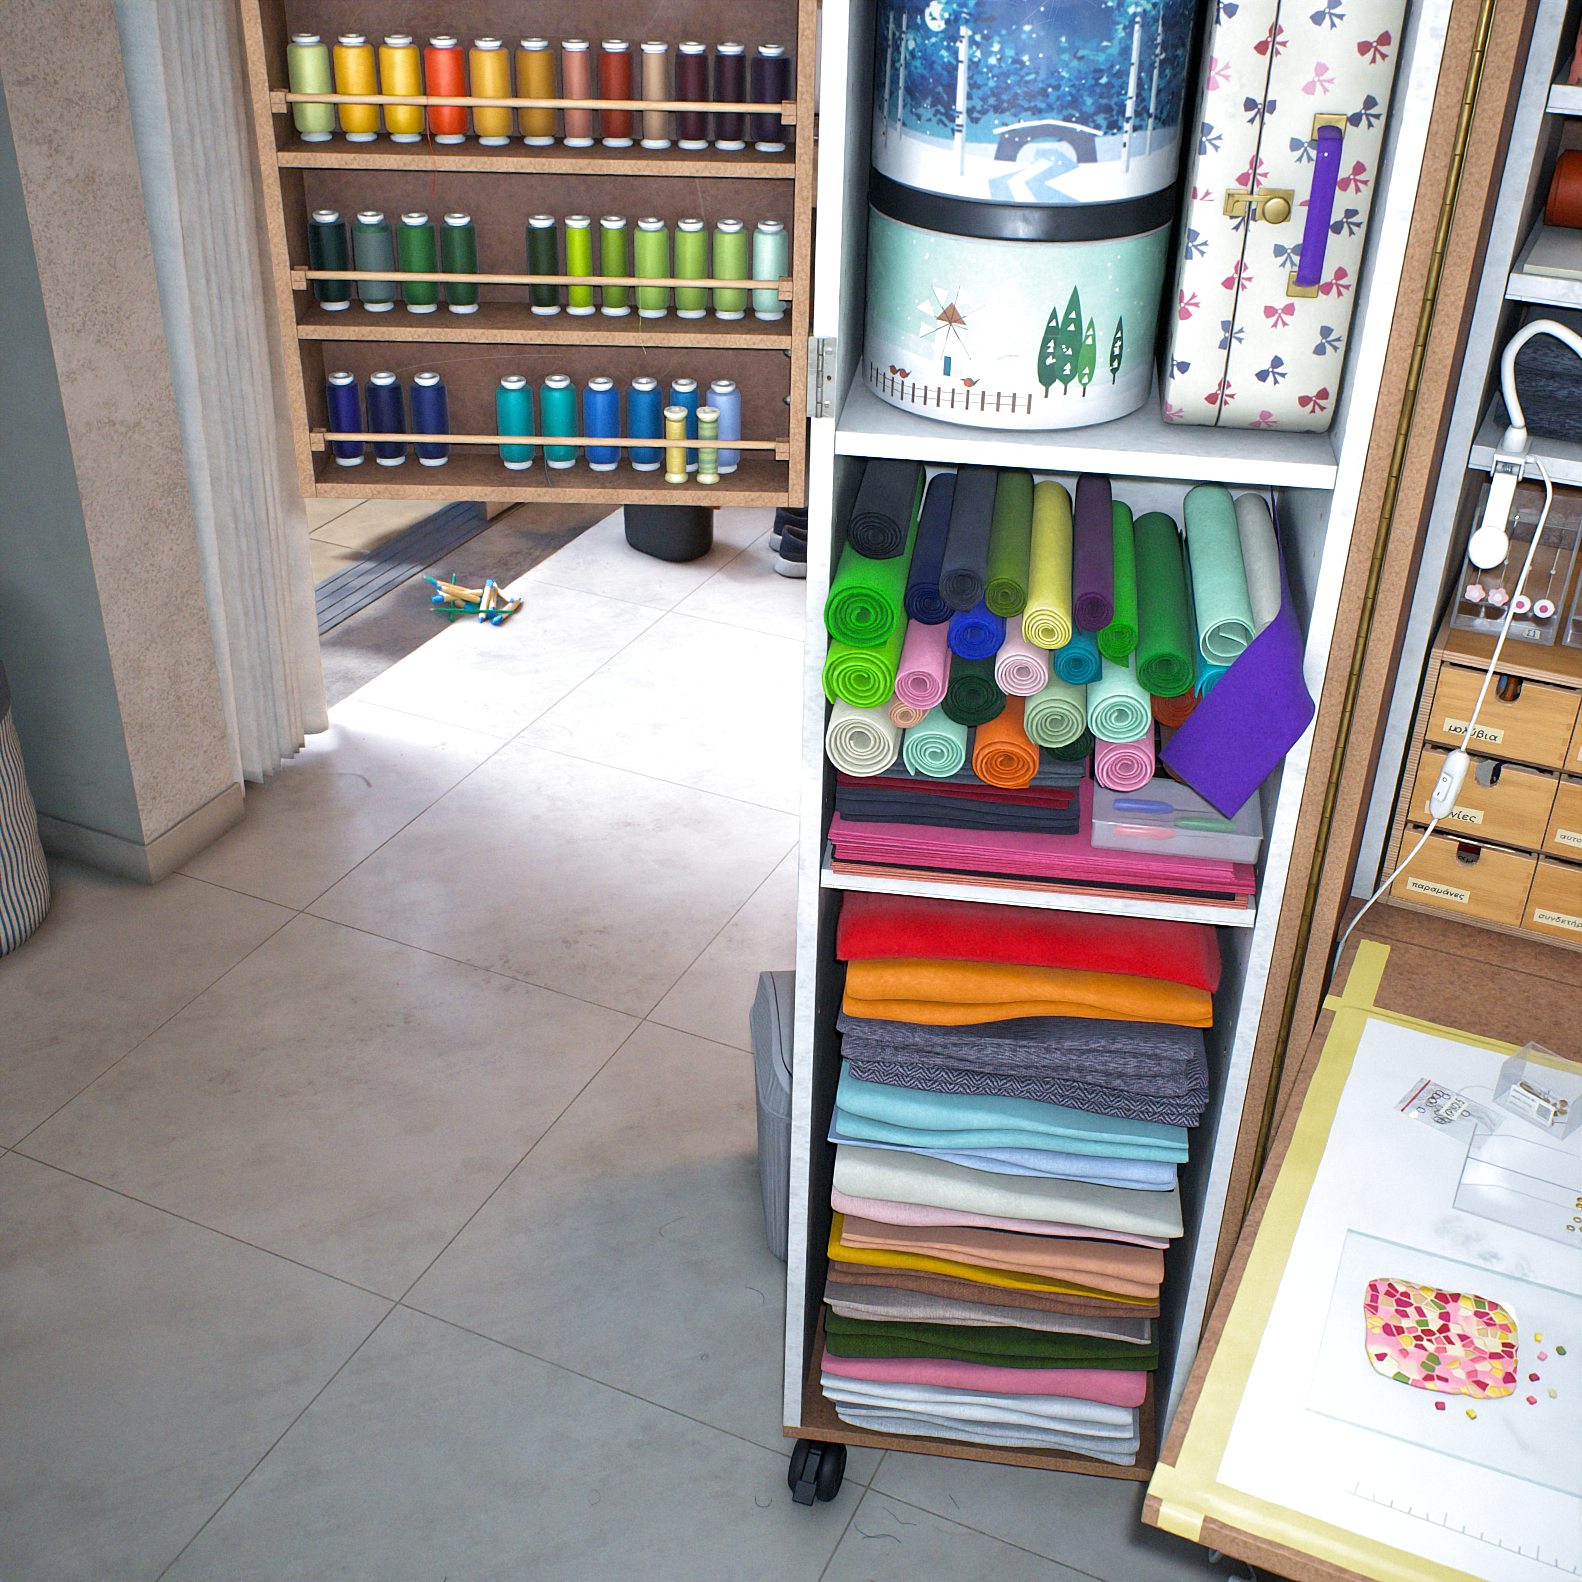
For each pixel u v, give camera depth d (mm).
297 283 1324
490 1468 2007
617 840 3077
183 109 2583
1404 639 1493
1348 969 1522
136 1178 2373
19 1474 1986
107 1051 2586
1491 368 1407
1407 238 1257
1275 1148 1335
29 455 2610
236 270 2774
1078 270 1327
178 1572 1890
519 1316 2191
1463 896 1571
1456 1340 1173
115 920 2852
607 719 3427
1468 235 1246
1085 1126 1689
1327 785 1475
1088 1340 1840
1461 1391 1139
